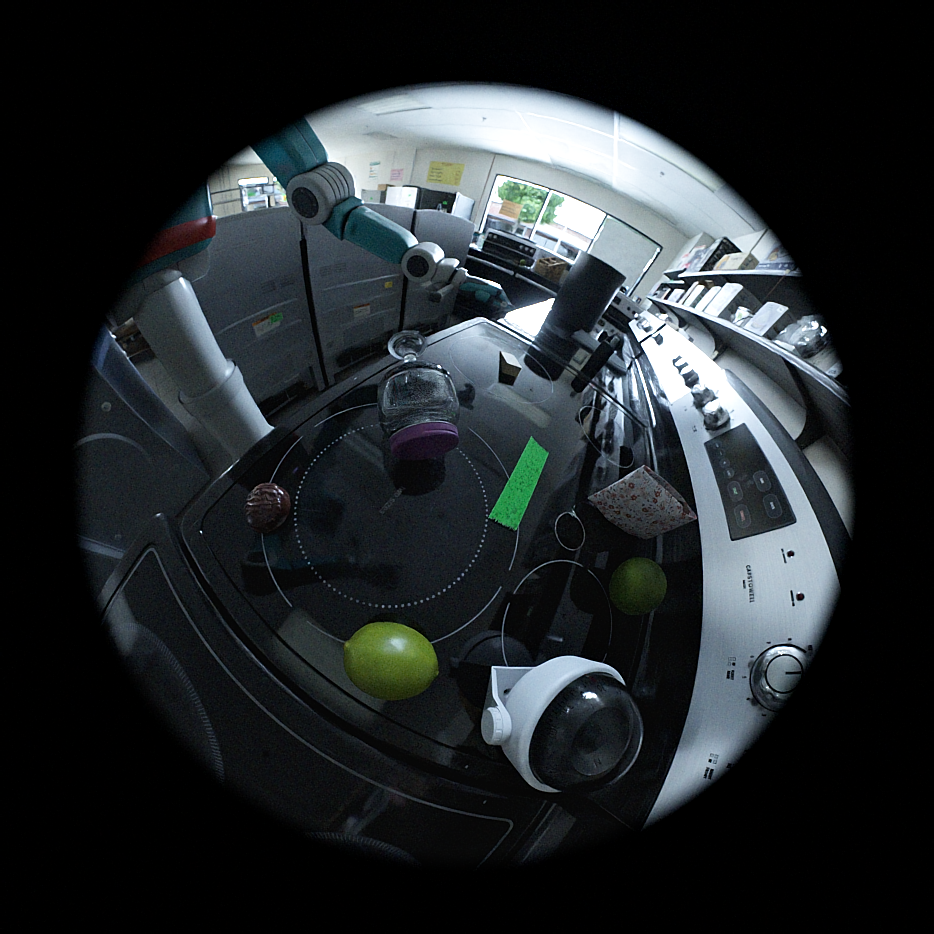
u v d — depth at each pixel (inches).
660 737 3.60
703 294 32.03
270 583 5.72
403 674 4.05
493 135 42.75
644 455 16.21
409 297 53.67
